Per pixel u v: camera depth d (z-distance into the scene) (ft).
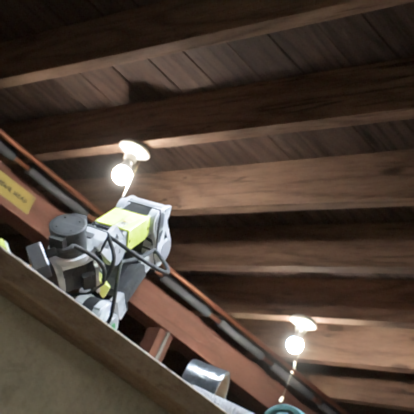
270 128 10.691
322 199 11.628
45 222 14.668
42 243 14.928
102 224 5.885
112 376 3.930
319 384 17.595
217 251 14.562
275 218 13.894
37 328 3.717
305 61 10.576
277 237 13.911
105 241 5.494
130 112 12.633
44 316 3.651
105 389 3.906
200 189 13.230
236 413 4.444
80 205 14.425
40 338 3.724
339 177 11.653
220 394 4.842
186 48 10.038
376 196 11.104
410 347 15.035
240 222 14.431
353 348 15.700
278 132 10.697
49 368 3.745
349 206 11.449
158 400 4.022
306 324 14.674
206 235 14.928
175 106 12.043
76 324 3.643
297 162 12.280
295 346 14.568
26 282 3.514
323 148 11.879
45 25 11.988
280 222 13.937
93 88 12.808
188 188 13.413
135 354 3.811
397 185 10.996
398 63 9.894
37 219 14.582
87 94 13.002
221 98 11.515
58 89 13.195
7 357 3.633
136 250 6.245
